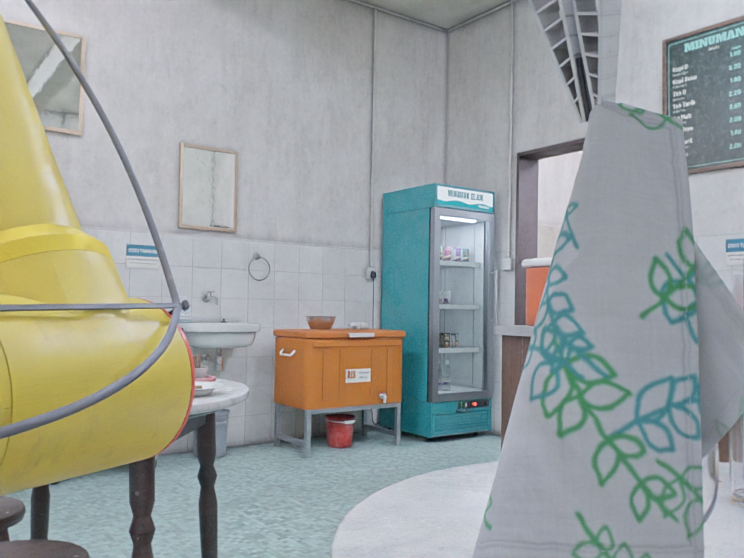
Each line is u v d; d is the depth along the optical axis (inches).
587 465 12.54
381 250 215.76
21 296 16.04
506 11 211.25
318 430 201.52
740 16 153.01
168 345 16.93
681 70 164.57
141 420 17.24
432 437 203.54
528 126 202.91
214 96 183.95
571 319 13.19
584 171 13.64
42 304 15.44
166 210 176.09
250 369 189.00
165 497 136.44
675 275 13.03
